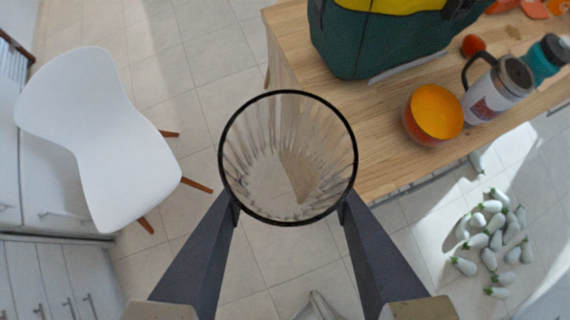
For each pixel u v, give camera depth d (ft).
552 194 4.630
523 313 3.879
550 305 3.329
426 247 4.377
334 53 1.420
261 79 5.194
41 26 5.816
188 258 0.353
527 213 4.523
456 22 1.281
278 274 4.262
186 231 4.420
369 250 0.365
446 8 1.020
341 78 1.736
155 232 4.401
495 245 4.144
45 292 2.334
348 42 1.224
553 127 5.078
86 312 2.845
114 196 3.047
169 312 0.257
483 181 4.699
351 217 0.453
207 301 0.327
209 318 0.328
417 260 4.319
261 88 5.140
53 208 2.784
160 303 0.267
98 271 3.498
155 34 5.542
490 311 4.029
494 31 1.968
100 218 2.932
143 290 4.126
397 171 1.606
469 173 4.739
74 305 2.694
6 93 2.371
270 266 4.295
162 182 3.078
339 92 1.742
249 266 4.289
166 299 0.286
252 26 5.567
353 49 1.252
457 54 1.866
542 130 5.043
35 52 5.492
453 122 1.547
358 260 0.400
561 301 3.219
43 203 2.626
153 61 5.331
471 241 4.239
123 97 3.017
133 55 5.389
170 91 5.124
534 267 4.222
